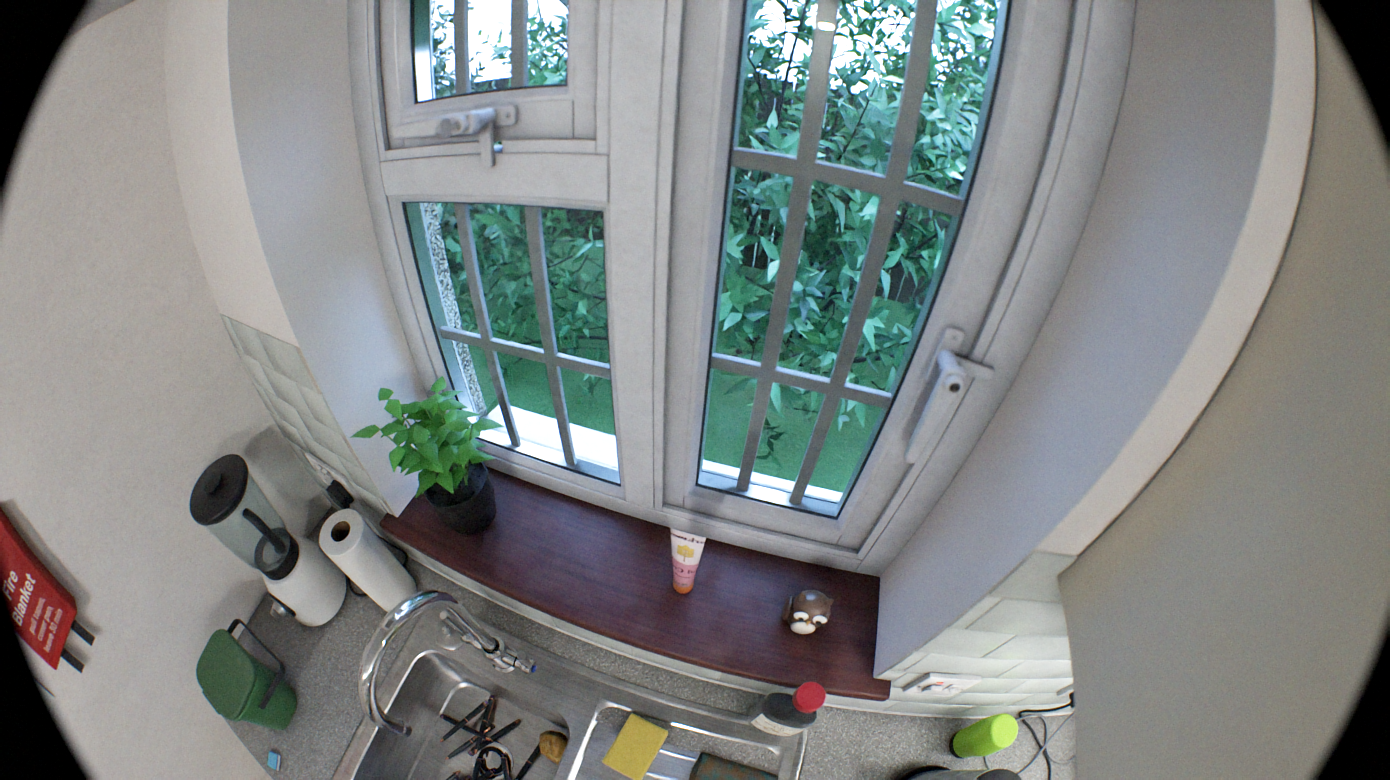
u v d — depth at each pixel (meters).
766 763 0.545
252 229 0.300
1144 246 0.190
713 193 0.369
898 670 0.468
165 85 0.181
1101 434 0.226
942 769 0.494
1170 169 0.152
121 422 0.262
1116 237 0.223
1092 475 0.227
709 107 0.319
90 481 0.182
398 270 0.509
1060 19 0.180
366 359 0.523
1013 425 0.361
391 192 0.432
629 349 0.486
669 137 0.335
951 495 0.468
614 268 0.427
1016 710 0.537
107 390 0.229
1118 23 0.150
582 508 0.701
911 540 0.554
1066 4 0.169
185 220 0.338
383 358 0.556
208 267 0.392
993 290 0.342
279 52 0.225
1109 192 0.228
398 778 0.495
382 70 0.339
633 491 0.653
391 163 0.405
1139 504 0.208
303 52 0.256
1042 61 0.210
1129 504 0.222
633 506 0.679
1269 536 0.082
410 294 0.536
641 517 0.693
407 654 0.604
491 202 0.427
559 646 0.680
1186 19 0.084
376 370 0.546
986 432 0.417
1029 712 0.542
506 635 0.676
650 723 0.566
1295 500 0.068
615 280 0.435
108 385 0.231
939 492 0.491
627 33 0.281
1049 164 0.252
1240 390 0.126
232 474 0.430
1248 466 0.111
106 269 0.195
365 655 0.321
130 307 0.262
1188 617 0.126
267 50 0.209
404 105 0.369
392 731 0.336
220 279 0.395
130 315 0.265
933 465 0.469
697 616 0.576
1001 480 0.360
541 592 0.579
